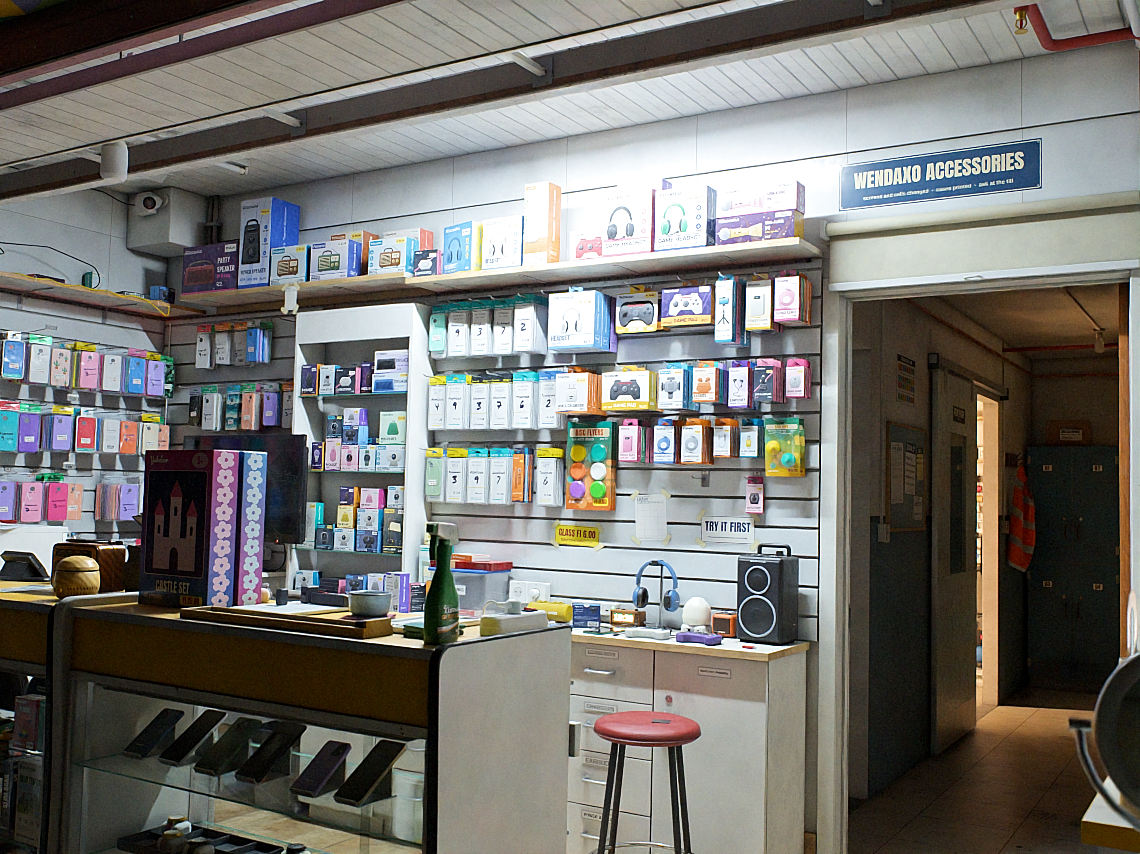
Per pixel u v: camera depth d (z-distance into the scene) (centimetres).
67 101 303.8
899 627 552.3
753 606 373.6
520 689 219.0
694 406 404.5
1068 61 351.2
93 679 248.0
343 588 479.7
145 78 285.3
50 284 483.6
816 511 384.0
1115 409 845.9
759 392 382.7
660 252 397.3
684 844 353.1
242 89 291.4
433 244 482.1
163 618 237.0
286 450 488.4
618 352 429.0
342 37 256.4
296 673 217.0
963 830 462.0
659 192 400.7
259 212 507.3
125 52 372.1
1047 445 841.4
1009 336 764.2
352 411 479.8
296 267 493.1
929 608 602.5
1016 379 826.0
